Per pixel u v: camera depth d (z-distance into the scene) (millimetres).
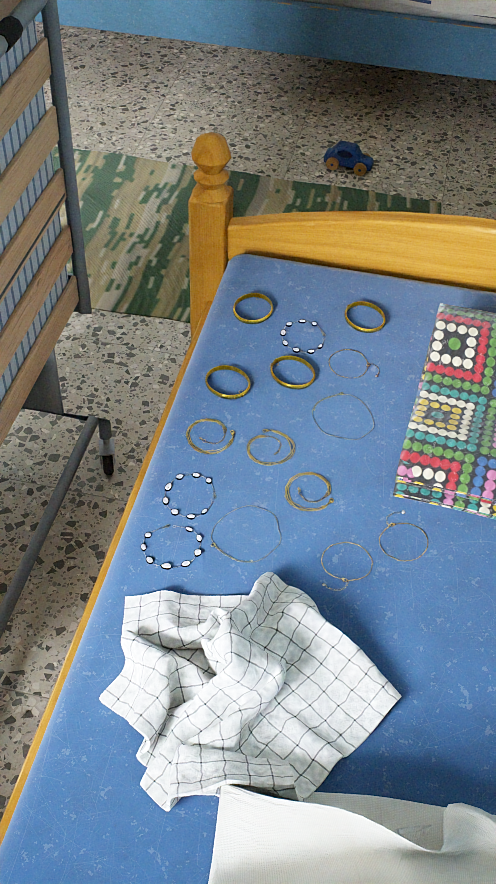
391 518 1190
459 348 1307
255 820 887
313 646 1053
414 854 880
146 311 2147
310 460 1250
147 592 1108
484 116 2766
